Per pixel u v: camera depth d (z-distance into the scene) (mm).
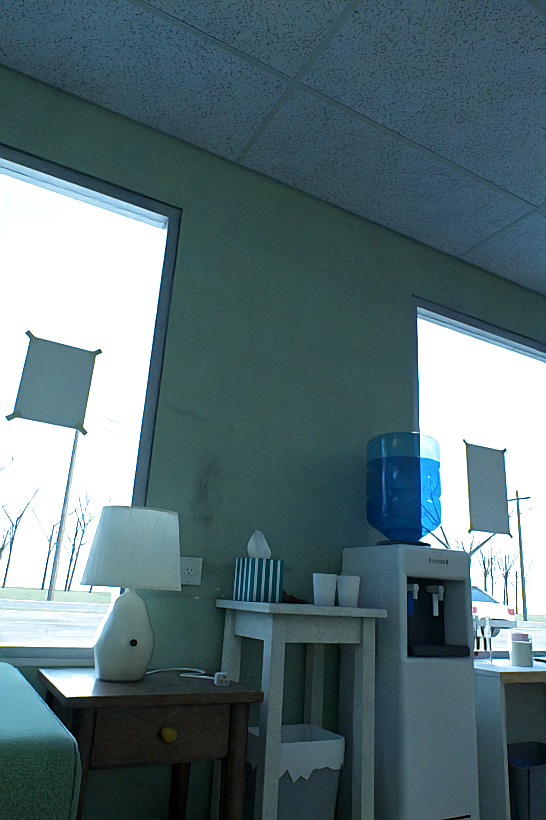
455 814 1677
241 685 1469
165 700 1279
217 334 2109
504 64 1838
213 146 2257
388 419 2413
